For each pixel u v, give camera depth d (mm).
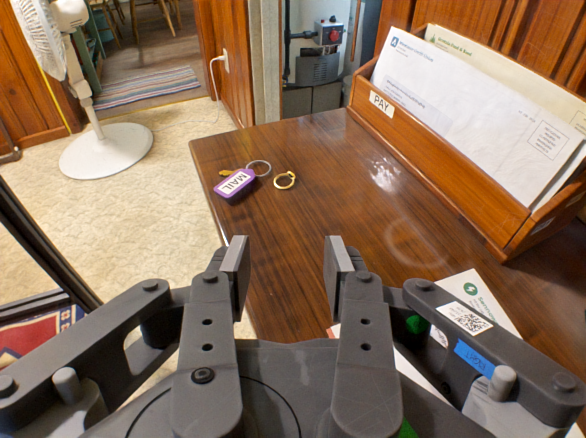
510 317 219
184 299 100
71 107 1662
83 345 70
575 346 200
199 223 1299
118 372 78
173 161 1579
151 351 96
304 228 276
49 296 812
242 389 62
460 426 52
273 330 213
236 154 347
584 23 234
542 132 219
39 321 966
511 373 62
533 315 219
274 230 274
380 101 345
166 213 1334
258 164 335
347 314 77
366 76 379
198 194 1417
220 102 2009
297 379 65
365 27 1884
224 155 345
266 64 1287
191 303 81
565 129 203
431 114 309
